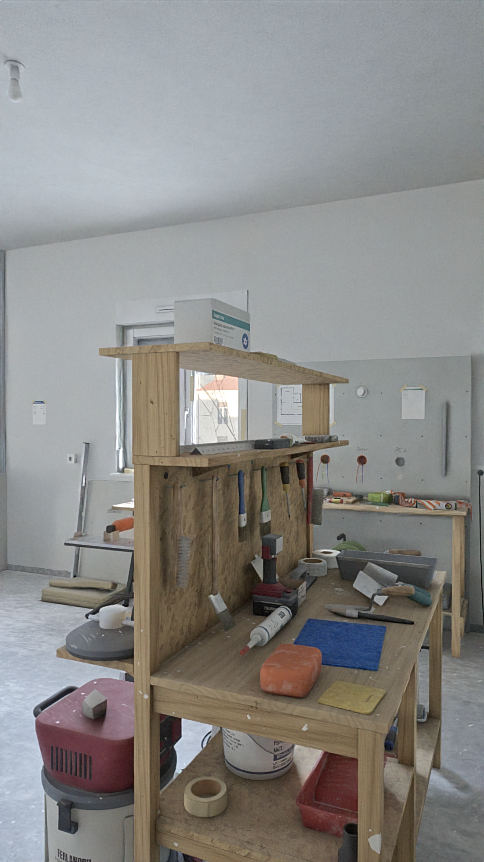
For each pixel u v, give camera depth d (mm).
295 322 4376
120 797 1579
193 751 2505
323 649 1570
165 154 3498
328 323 4277
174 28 2373
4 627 3999
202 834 1395
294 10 2268
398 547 4040
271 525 2193
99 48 2501
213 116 3060
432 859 1890
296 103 2933
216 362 1636
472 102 2922
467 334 3905
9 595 4728
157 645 1446
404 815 1682
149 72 2673
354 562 2242
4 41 2456
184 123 3132
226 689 1346
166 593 1512
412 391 3986
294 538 2436
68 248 5196
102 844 1582
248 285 4521
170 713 1409
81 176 3815
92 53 2535
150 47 2494
